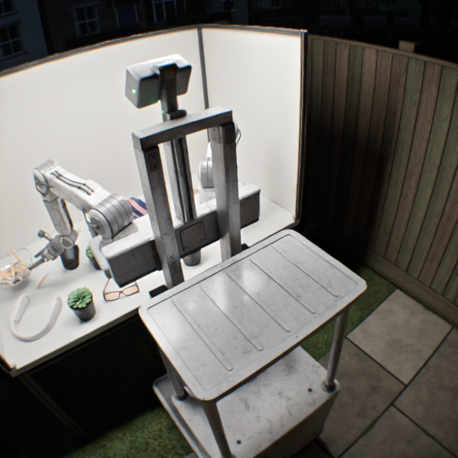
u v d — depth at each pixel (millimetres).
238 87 1650
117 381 1832
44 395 1230
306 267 888
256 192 1073
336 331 940
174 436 1563
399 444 1399
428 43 7604
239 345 716
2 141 1358
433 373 1683
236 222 975
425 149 1685
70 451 1477
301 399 1099
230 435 1014
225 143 819
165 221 828
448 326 1920
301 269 881
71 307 1218
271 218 1708
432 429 1423
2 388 1752
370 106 1870
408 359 1786
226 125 794
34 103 1374
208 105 1936
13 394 1731
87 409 1683
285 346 701
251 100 1615
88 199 943
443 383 1619
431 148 1657
